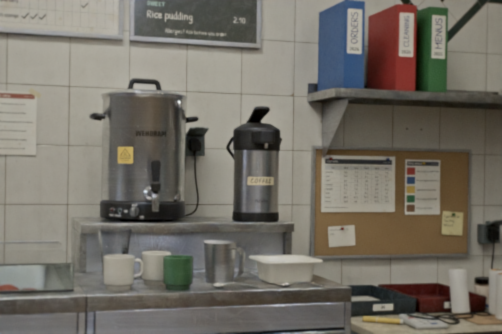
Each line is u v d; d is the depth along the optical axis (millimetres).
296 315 2143
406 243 3053
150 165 2460
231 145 2869
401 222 3046
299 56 2942
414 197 3059
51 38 2688
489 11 3170
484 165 3168
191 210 2828
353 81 2725
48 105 2686
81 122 2717
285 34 2926
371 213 3010
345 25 2715
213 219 2655
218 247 2202
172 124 2499
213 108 2849
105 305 1998
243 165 2555
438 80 2818
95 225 2385
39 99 2677
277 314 2128
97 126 2733
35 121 2672
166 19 2782
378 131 3035
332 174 2963
